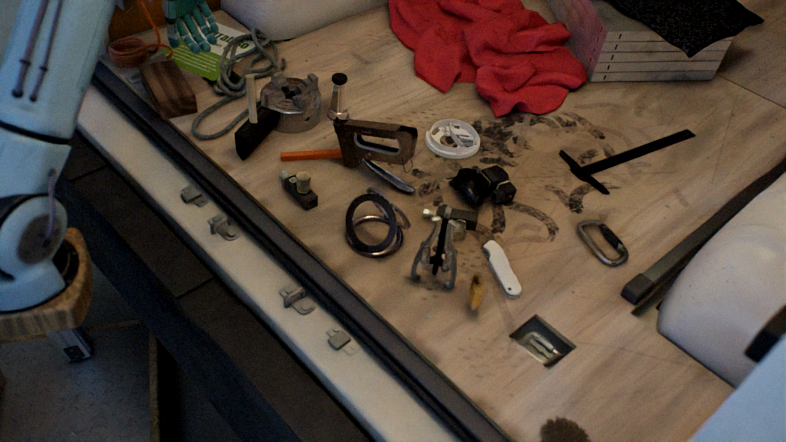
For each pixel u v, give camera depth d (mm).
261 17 1715
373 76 1657
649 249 1332
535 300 1224
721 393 1125
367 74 1661
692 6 1669
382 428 1078
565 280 1261
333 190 1376
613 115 1620
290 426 1094
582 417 1074
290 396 1130
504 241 1316
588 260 1300
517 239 1323
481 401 1077
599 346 1167
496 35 1696
